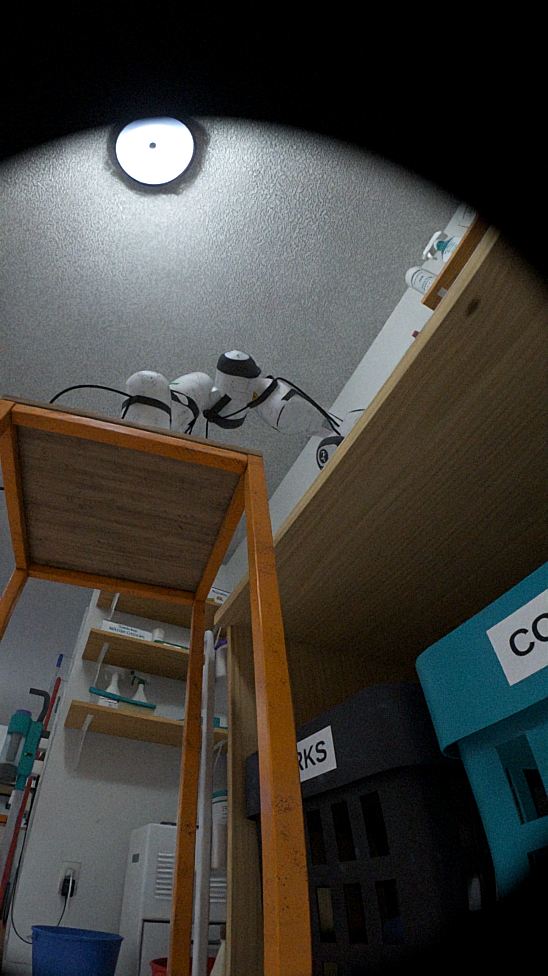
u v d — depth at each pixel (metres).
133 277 1.444
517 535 0.625
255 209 1.254
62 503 0.678
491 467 0.534
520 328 0.391
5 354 1.678
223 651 0.856
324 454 0.887
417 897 0.299
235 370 1.021
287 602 0.789
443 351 0.424
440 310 0.405
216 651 0.871
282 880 0.241
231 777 0.647
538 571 0.274
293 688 0.809
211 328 1.581
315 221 1.268
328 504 0.603
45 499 0.673
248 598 0.786
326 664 0.885
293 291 1.456
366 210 1.220
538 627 0.263
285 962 0.208
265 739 0.313
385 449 0.527
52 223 1.298
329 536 0.652
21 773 1.575
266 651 0.361
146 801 1.578
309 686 0.828
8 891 2.735
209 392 1.051
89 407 1.865
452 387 0.455
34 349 1.662
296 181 1.173
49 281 1.455
